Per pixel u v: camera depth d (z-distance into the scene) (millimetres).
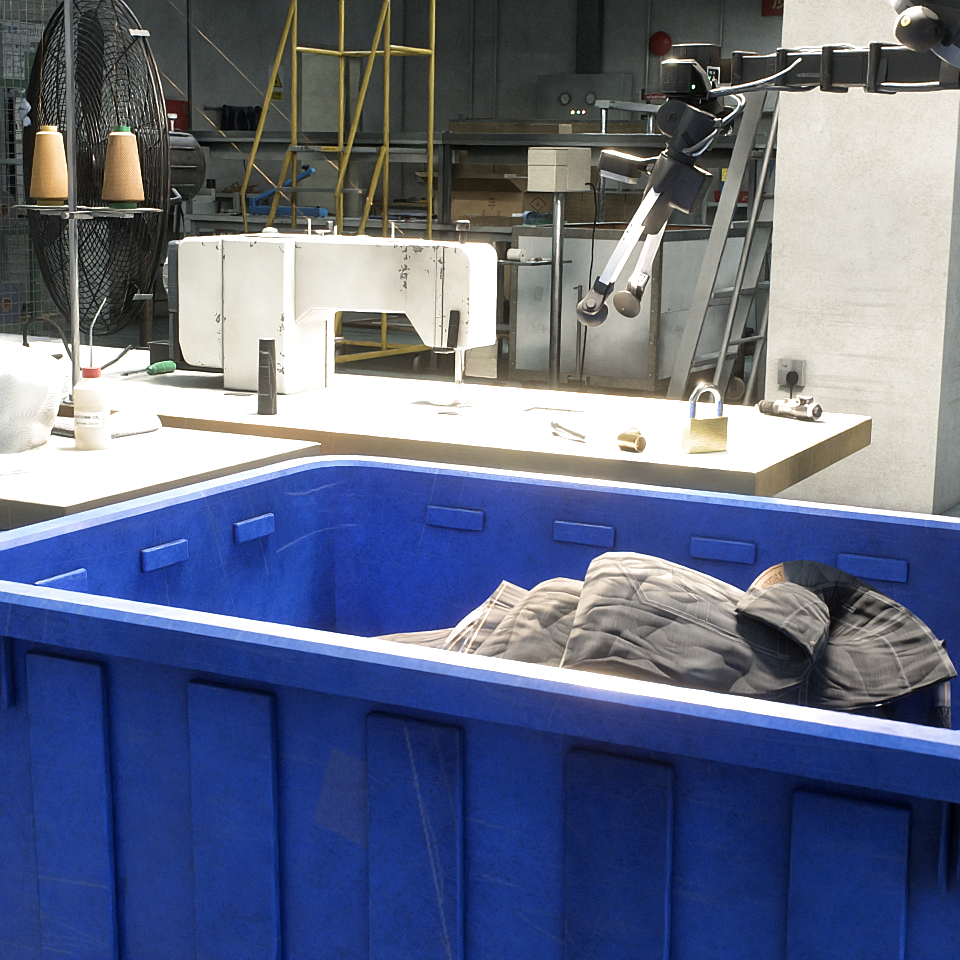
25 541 1494
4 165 8986
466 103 15438
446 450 2208
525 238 7939
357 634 1939
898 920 1047
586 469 2127
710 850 1105
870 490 5822
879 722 1033
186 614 1247
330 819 1235
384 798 1200
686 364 6179
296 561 1876
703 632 1310
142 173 4129
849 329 5781
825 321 5819
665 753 1106
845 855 1054
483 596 1868
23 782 1363
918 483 5737
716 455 2142
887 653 1371
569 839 1139
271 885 1260
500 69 15222
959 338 5794
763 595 1350
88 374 2138
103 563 1587
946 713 1348
